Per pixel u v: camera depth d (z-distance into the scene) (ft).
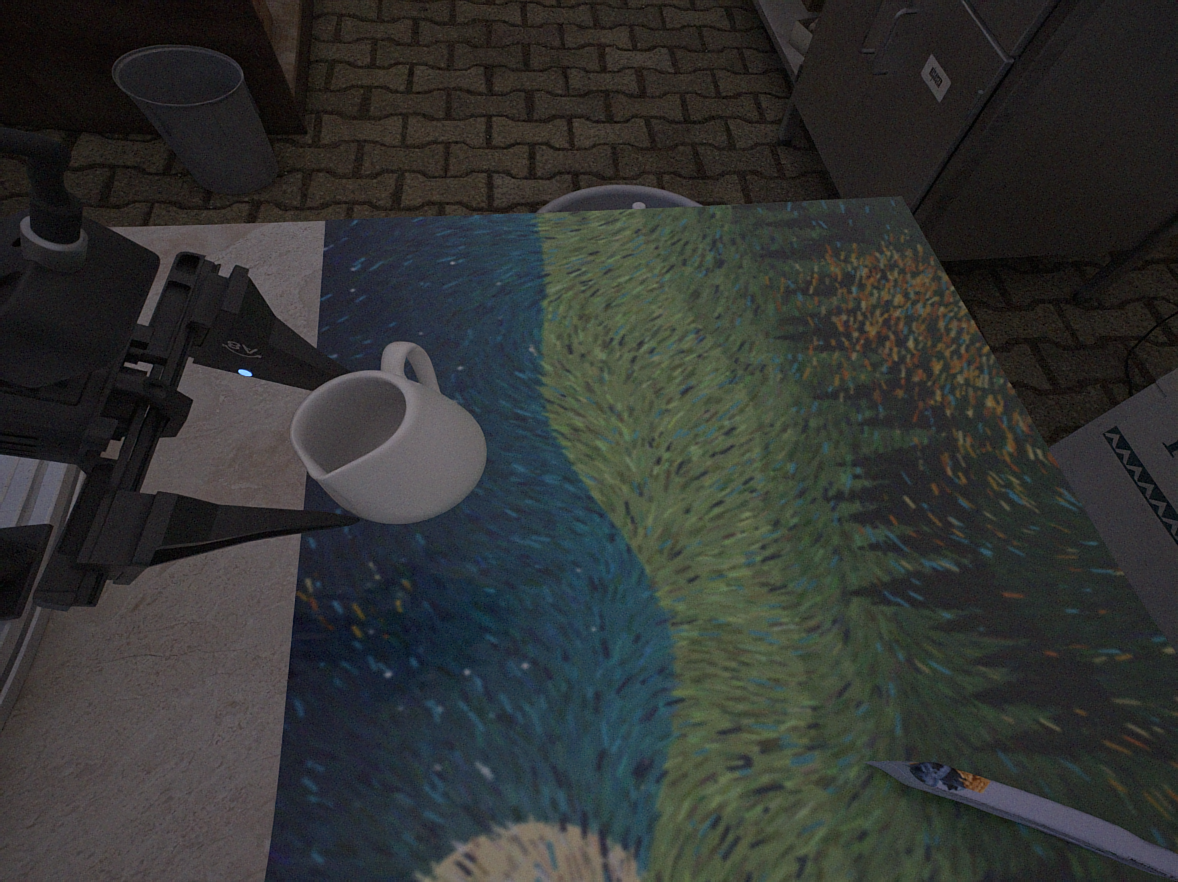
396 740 1.423
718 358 2.023
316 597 1.569
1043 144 3.972
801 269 2.245
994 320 5.412
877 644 1.593
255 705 1.445
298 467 1.745
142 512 0.770
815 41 5.432
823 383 1.996
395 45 6.944
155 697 1.443
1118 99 3.774
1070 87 3.645
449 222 2.258
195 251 2.119
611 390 1.935
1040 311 5.495
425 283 2.108
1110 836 1.270
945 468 1.864
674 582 1.639
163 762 1.383
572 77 6.837
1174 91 3.807
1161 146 4.146
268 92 5.705
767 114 6.708
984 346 2.110
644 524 1.715
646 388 1.947
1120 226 4.777
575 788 1.397
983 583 1.692
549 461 1.796
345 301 2.048
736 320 2.109
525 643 1.541
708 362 2.013
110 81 5.540
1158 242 4.944
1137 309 5.569
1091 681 1.582
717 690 1.515
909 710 1.520
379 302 2.054
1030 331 5.372
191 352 0.998
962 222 4.509
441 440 0.930
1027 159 4.062
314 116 6.254
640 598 1.613
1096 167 4.211
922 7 4.128
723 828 1.376
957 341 2.115
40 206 0.515
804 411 1.937
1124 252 5.127
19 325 0.561
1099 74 3.609
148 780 1.367
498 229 2.256
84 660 1.475
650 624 1.582
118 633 1.506
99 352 0.604
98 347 0.602
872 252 2.307
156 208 5.487
